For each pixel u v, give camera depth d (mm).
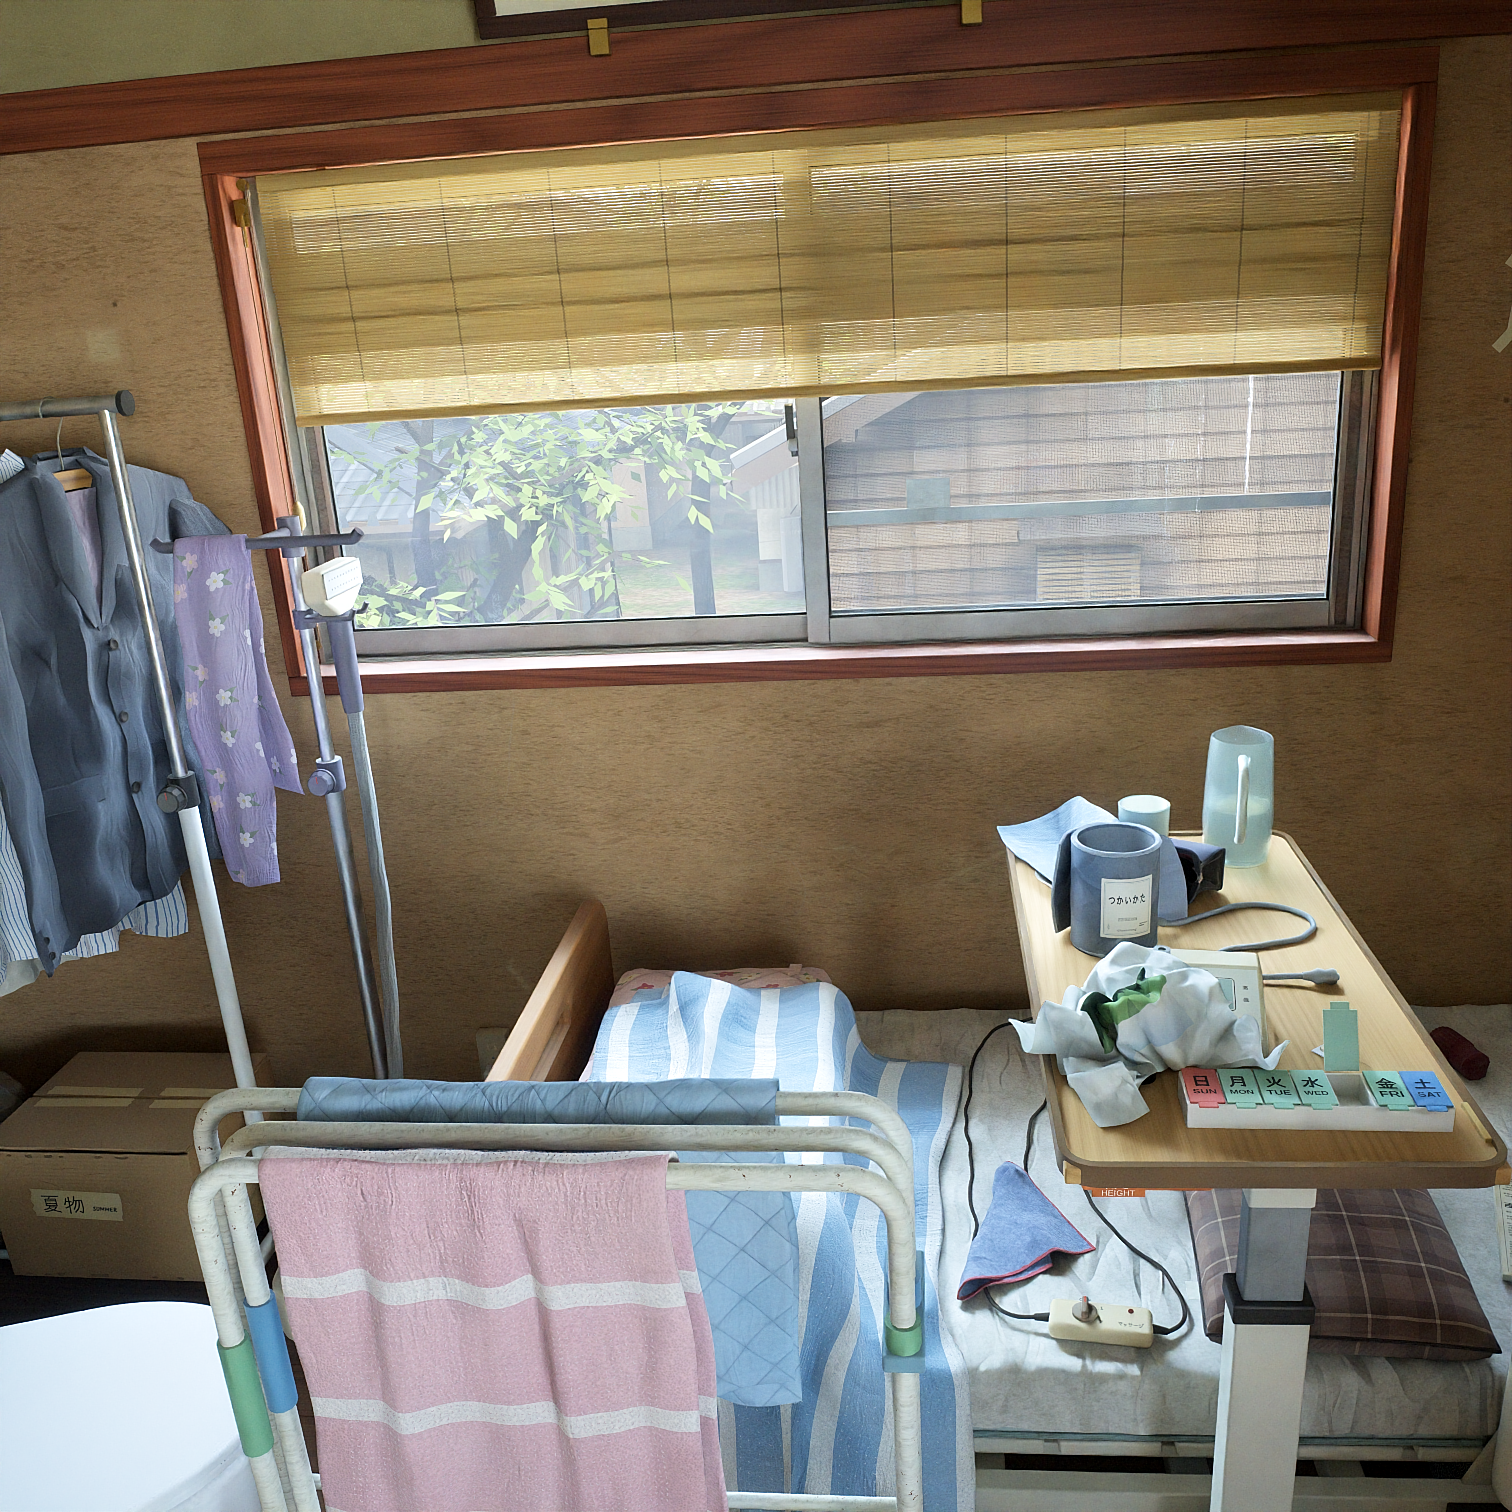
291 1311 1023
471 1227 977
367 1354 1037
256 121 1960
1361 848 2175
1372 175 1870
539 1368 1027
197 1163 2099
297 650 2229
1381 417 1999
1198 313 1964
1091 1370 1471
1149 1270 1611
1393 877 2186
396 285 2055
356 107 1940
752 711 2202
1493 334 1909
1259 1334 1262
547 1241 972
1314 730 2120
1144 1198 1746
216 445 2146
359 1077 2509
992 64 1842
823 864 2277
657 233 1990
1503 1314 1507
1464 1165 1179
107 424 1846
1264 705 2115
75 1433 1414
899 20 1836
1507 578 2016
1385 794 2142
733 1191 1061
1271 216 1900
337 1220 994
